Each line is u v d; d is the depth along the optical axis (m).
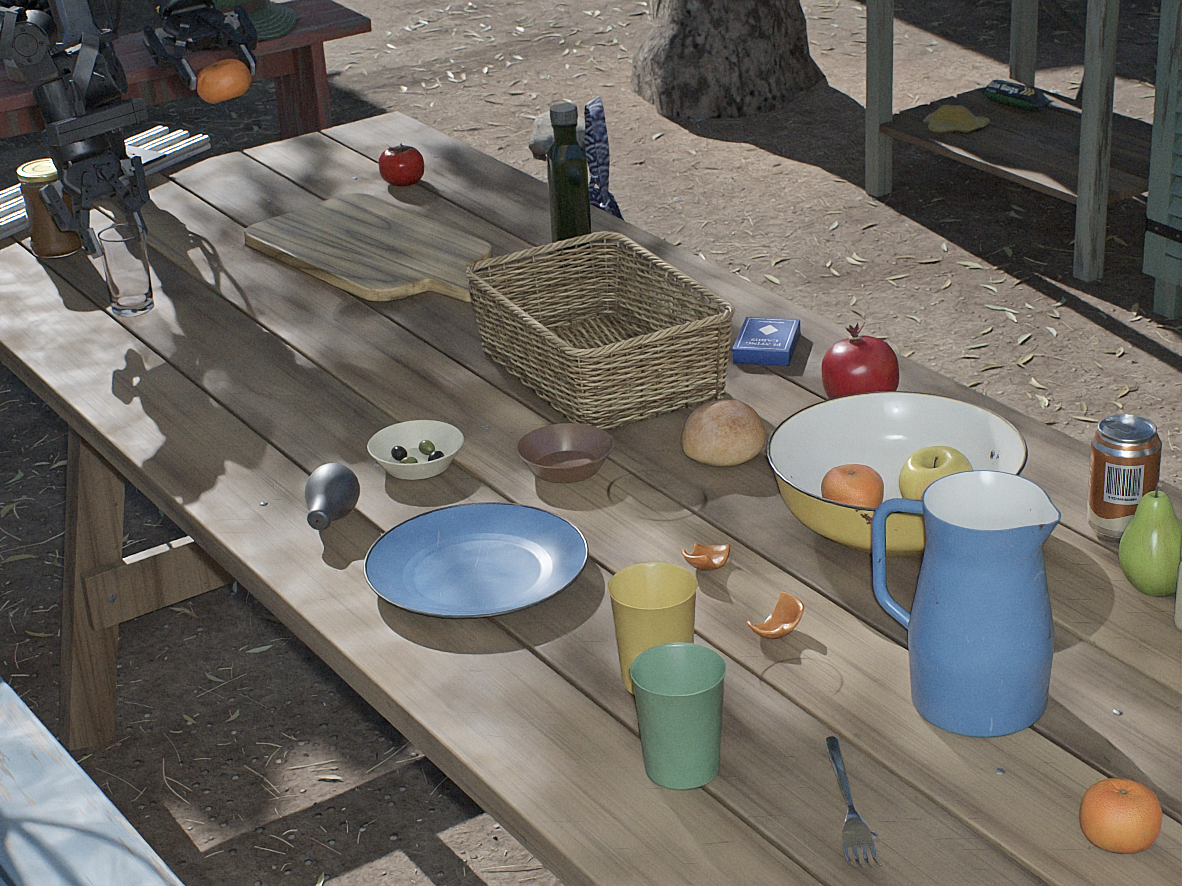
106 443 2.408
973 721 1.789
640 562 2.090
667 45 5.593
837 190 5.071
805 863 1.667
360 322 2.647
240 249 2.888
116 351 2.609
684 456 2.283
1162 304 4.323
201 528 2.214
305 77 5.013
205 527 2.204
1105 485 2.043
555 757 1.809
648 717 1.731
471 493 2.235
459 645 1.973
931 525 1.747
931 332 4.328
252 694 3.285
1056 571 2.032
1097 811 1.637
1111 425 2.050
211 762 3.130
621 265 2.575
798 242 4.793
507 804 1.759
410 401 2.439
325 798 3.036
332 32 4.930
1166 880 1.624
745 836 1.699
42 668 3.383
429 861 2.896
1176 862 1.642
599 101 3.907
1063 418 3.958
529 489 2.236
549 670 1.928
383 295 2.695
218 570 3.168
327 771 3.094
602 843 1.701
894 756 1.784
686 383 2.360
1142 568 1.962
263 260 2.848
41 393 2.572
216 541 2.186
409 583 2.069
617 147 5.425
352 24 4.950
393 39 6.393
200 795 3.060
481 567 2.092
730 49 5.560
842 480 2.117
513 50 6.224
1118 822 1.627
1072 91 5.621
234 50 2.754
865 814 1.716
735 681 1.896
